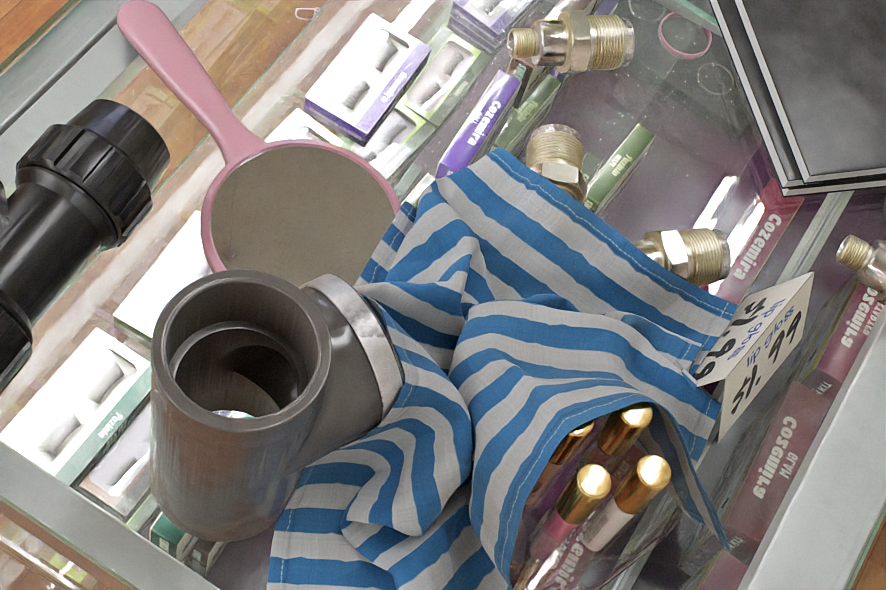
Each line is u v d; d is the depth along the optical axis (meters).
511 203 0.821
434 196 0.799
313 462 0.708
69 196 0.720
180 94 0.821
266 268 0.778
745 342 0.774
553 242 0.801
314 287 0.678
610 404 0.665
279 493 0.683
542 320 0.758
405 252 0.789
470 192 0.832
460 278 0.764
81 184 0.720
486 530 0.698
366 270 0.782
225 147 0.809
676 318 0.817
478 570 0.732
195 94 0.820
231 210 0.791
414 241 0.789
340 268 0.787
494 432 0.689
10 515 0.725
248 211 0.793
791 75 0.892
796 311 0.800
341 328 0.659
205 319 0.643
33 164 0.728
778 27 0.908
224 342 0.664
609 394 0.674
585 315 0.770
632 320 0.794
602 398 0.670
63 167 0.721
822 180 0.870
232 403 0.738
